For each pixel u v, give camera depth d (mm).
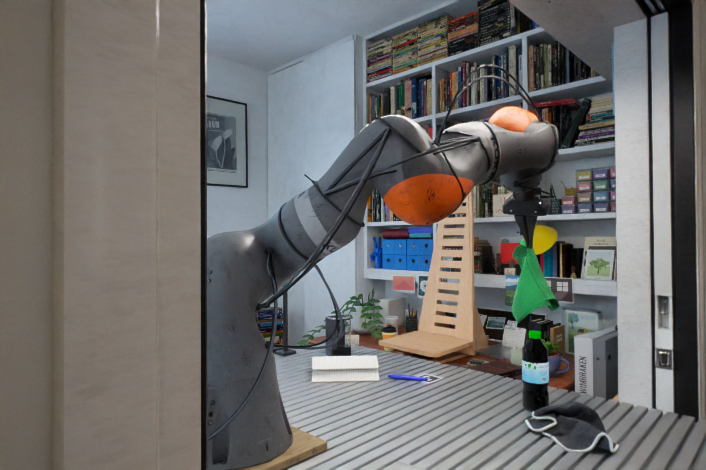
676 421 1140
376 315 2624
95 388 196
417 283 3108
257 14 2840
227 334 877
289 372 1546
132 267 207
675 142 1425
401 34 2937
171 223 227
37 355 194
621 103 1529
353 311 2661
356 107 3115
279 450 912
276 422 929
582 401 1254
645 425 1091
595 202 2215
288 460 900
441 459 933
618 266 1533
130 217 207
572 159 2387
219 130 3461
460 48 2638
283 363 1660
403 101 2925
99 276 197
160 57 224
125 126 206
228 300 867
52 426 197
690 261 1398
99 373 197
